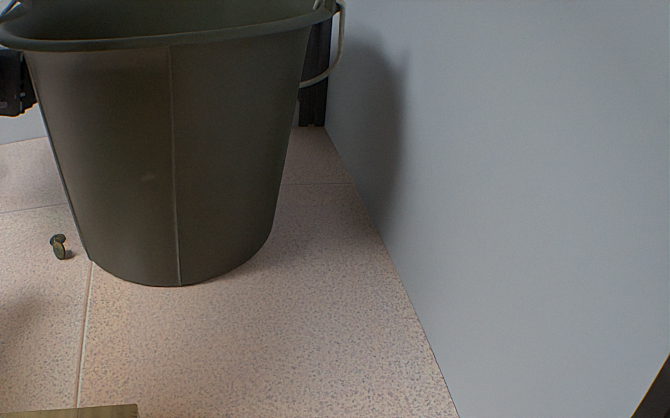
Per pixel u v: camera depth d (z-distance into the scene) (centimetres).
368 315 49.8
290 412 42.5
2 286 52.2
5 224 59.7
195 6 55.3
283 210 60.9
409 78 45.0
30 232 58.4
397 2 44.4
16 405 42.4
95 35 53.4
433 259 45.1
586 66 21.6
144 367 45.4
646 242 19.6
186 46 33.7
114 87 36.3
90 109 38.2
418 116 44.5
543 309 29.4
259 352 46.6
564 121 24.7
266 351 46.7
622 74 19.0
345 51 62.0
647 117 17.9
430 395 43.6
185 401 43.1
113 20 53.9
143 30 56.2
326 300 51.1
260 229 52.7
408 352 46.8
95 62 34.6
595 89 21.4
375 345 47.3
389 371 45.3
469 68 34.2
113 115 38.1
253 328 48.5
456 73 36.3
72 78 36.5
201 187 43.9
